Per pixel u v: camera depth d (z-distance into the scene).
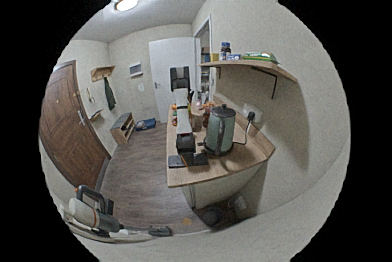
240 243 0.141
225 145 0.452
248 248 0.089
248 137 0.597
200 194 0.526
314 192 0.083
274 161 0.401
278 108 0.341
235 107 0.737
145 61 1.576
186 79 0.386
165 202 0.992
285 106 0.296
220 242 0.220
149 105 2.279
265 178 0.467
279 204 0.307
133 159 1.522
